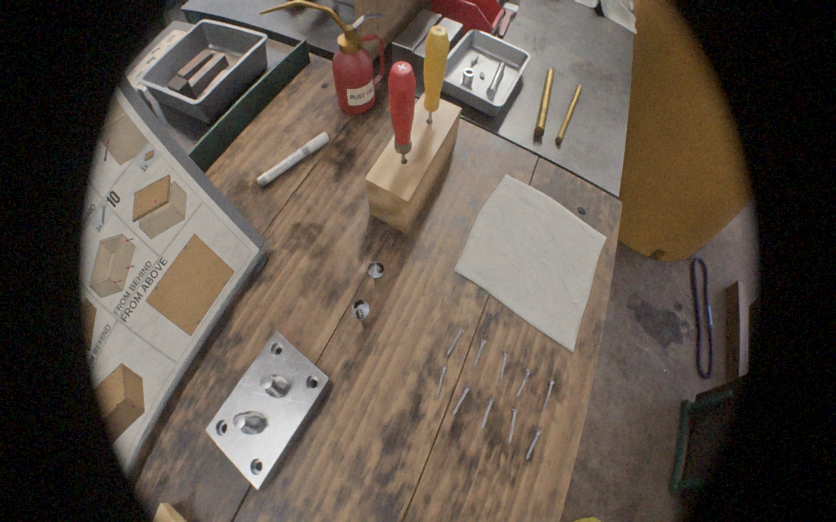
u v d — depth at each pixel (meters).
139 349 0.319
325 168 0.512
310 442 0.350
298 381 0.352
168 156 0.329
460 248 0.466
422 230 0.475
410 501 0.341
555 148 0.595
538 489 0.343
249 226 0.417
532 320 0.425
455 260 0.457
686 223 1.230
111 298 0.292
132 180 0.301
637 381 1.222
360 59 0.499
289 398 0.344
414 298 0.429
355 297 0.425
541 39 0.762
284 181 0.497
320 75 0.611
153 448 0.327
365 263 0.446
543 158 0.587
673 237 1.319
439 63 0.380
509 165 0.540
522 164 0.543
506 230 0.483
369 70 0.517
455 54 0.656
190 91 0.569
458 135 0.562
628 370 1.240
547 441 0.365
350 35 0.474
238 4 0.735
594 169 0.581
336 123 0.556
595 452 1.105
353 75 0.504
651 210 1.286
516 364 0.401
